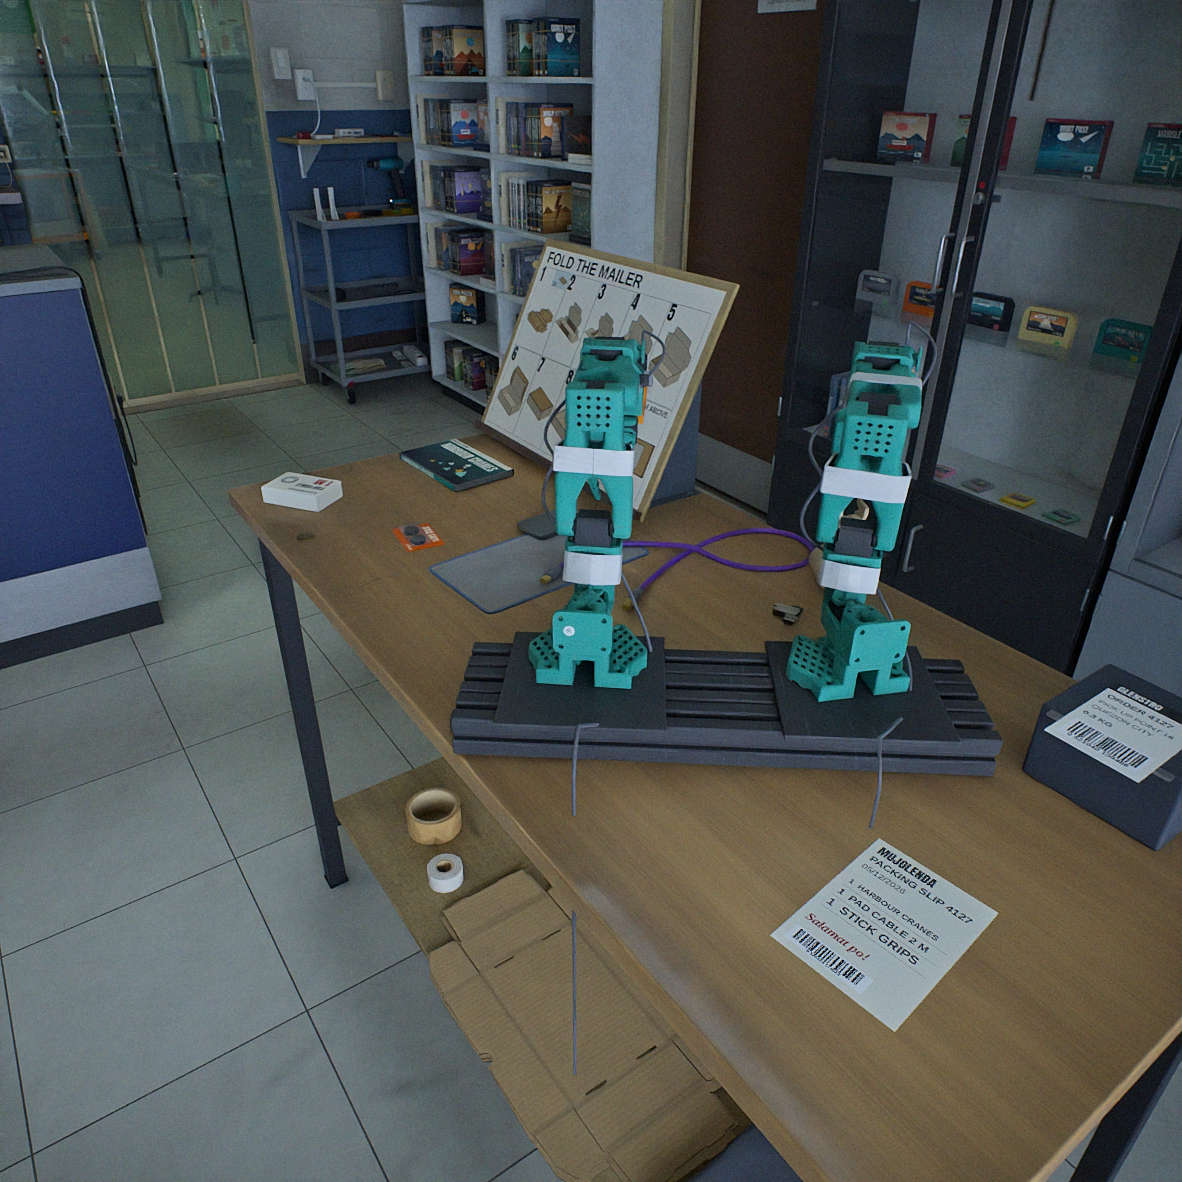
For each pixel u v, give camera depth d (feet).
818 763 2.548
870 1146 1.663
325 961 5.048
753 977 1.978
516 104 10.227
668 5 8.860
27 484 6.997
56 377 6.812
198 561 9.189
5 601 7.259
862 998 1.933
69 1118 4.264
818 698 2.585
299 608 8.397
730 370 10.032
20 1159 4.097
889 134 6.703
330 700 7.164
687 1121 3.677
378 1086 4.423
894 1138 1.676
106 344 16.565
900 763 2.533
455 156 12.681
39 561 7.278
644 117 9.341
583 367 2.726
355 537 3.849
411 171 14.051
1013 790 2.510
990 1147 1.663
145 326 17.776
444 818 4.998
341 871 5.489
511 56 10.085
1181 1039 2.830
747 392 9.909
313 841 5.841
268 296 20.285
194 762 6.500
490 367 12.562
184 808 6.091
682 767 2.582
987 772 2.532
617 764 2.591
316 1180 4.039
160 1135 4.202
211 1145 4.166
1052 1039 1.853
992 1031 1.869
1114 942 2.065
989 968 2.002
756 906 2.149
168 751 6.603
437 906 4.661
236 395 13.952
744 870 2.247
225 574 8.955
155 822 5.973
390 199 13.669
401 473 4.475
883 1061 1.809
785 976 1.981
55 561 7.350
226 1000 4.826
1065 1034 1.863
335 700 7.165
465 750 2.594
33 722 6.880
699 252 9.905
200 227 19.099
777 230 8.915
